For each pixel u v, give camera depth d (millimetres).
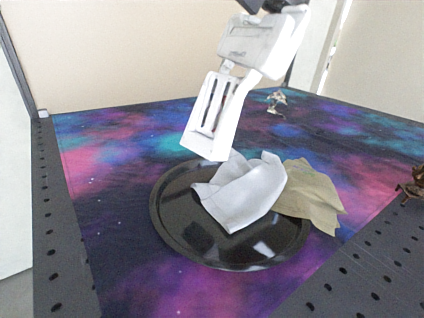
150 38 954
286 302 316
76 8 767
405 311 315
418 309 319
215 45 1157
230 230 401
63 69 827
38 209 438
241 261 362
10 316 1038
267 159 616
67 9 755
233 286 330
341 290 336
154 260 358
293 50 276
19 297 1110
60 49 794
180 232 406
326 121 1007
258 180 516
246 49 325
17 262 1175
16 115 879
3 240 1079
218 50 420
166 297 310
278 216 457
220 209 455
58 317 282
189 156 654
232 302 310
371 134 903
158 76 1056
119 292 312
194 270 348
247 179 513
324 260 378
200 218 439
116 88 970
